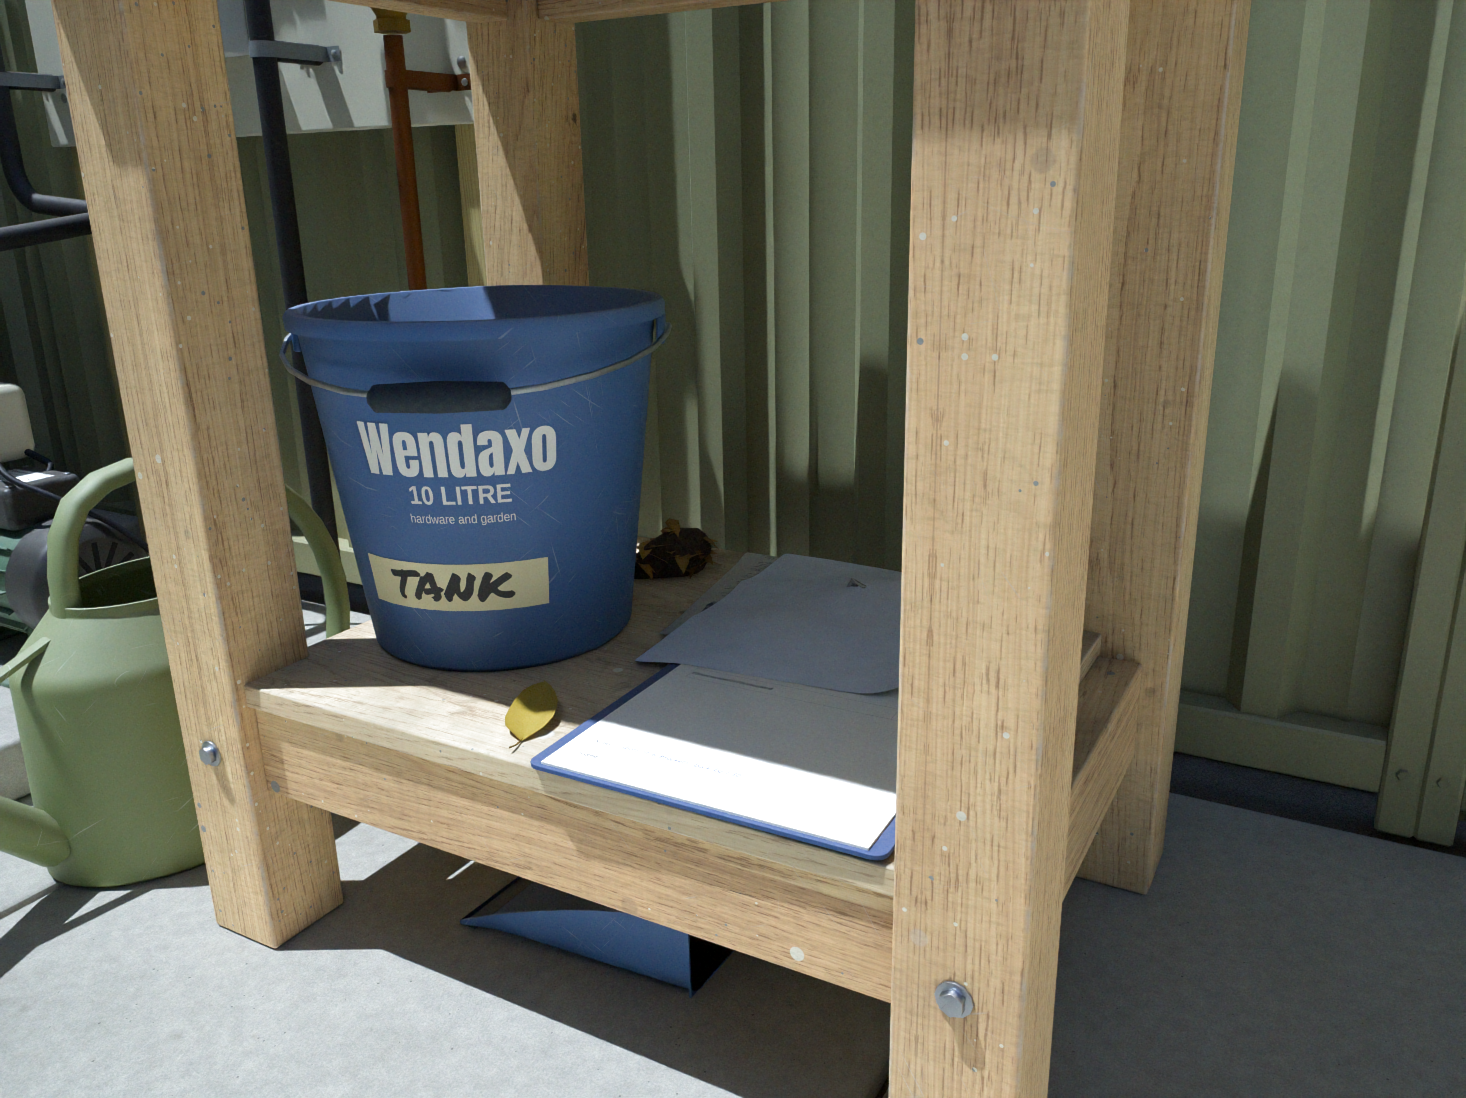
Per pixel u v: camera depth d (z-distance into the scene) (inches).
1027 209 18.05
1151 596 33.80
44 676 36.07
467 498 30.69
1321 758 40.05
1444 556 36.39
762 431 49.06
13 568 46.96
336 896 36.62
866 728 28.46
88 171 29.12
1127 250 31.55
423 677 32.72
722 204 46.25
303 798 32.87
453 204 53.56
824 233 45.24
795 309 46.74
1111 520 33.78
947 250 18.85
